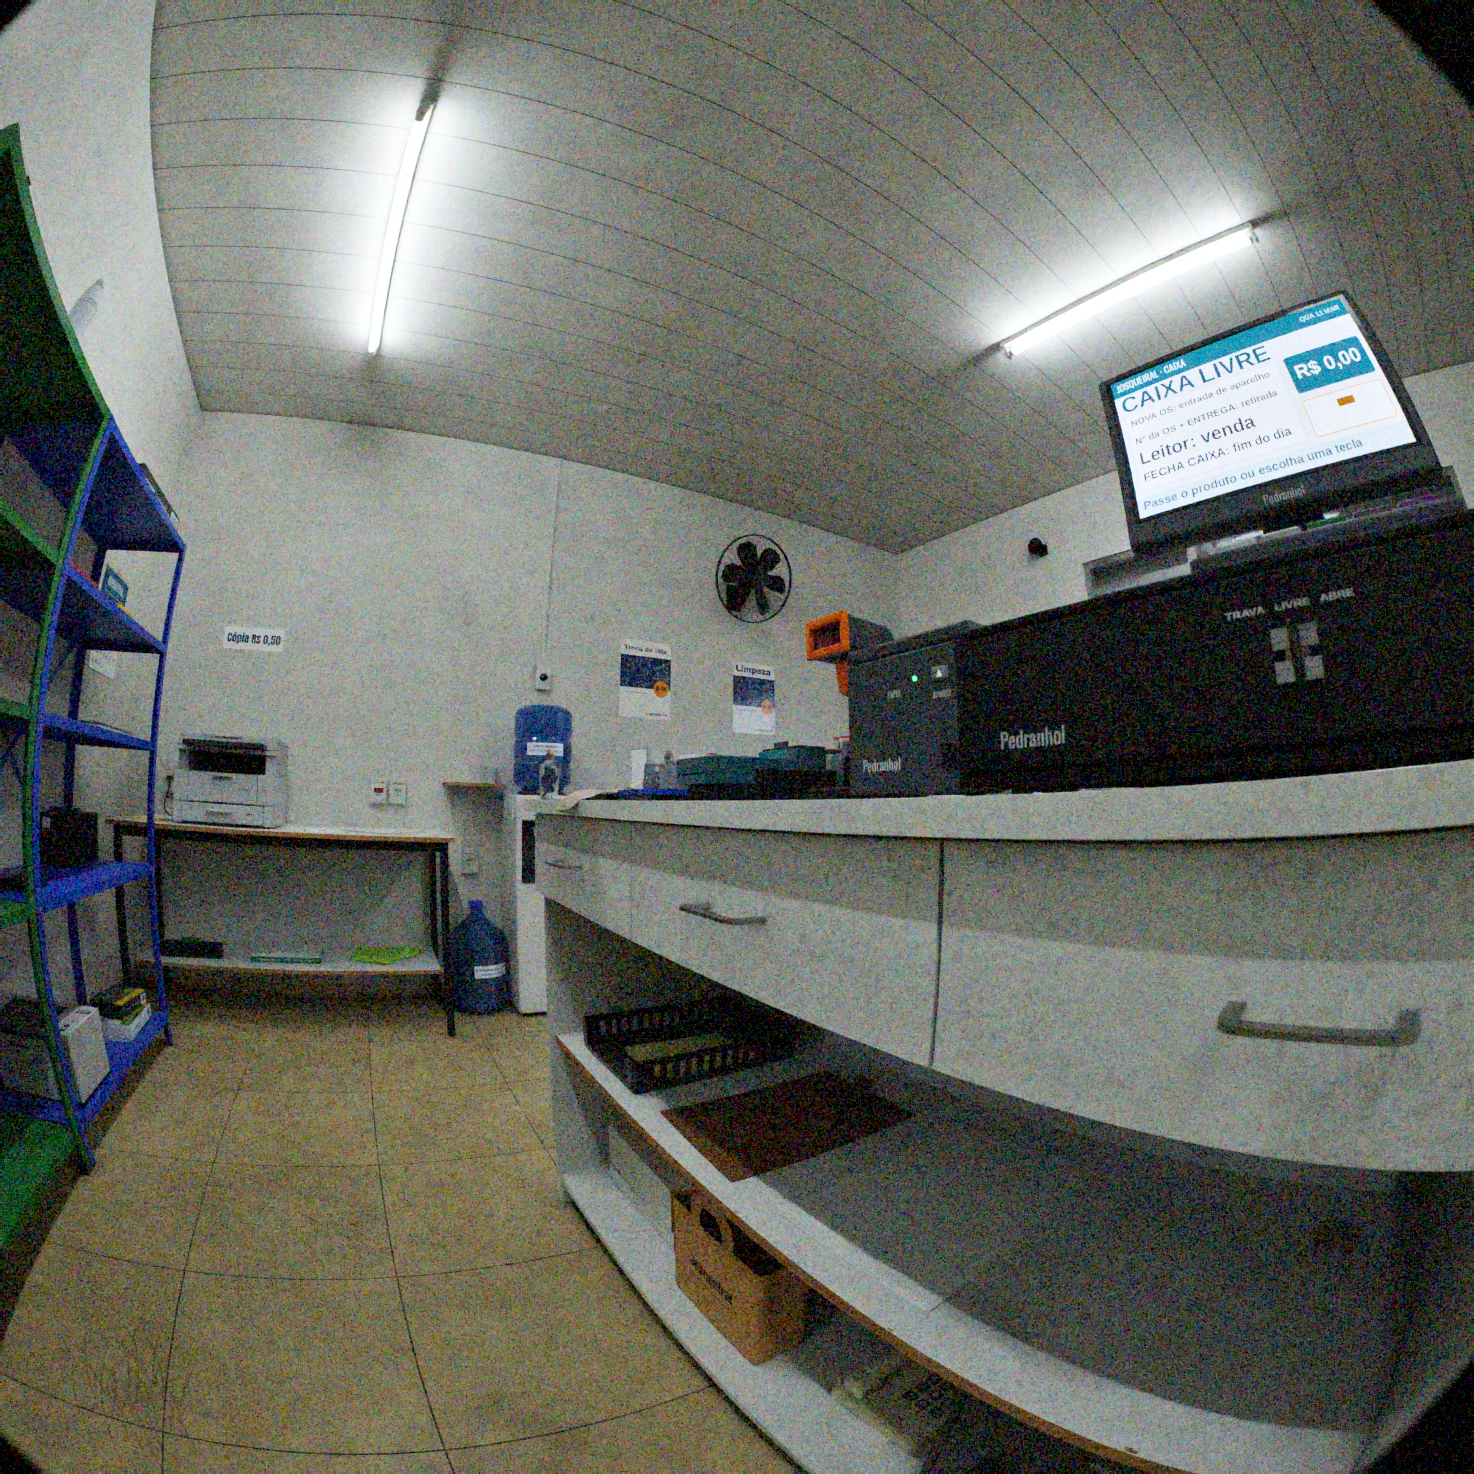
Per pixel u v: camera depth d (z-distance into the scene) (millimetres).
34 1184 415
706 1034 1202
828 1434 413
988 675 331
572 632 3102
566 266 1754
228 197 1036
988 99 930
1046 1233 455
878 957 416
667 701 3337
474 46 797
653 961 1310
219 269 1334
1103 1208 467
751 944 553
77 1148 646
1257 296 1273
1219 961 212
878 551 4339
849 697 567
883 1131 764
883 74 926
